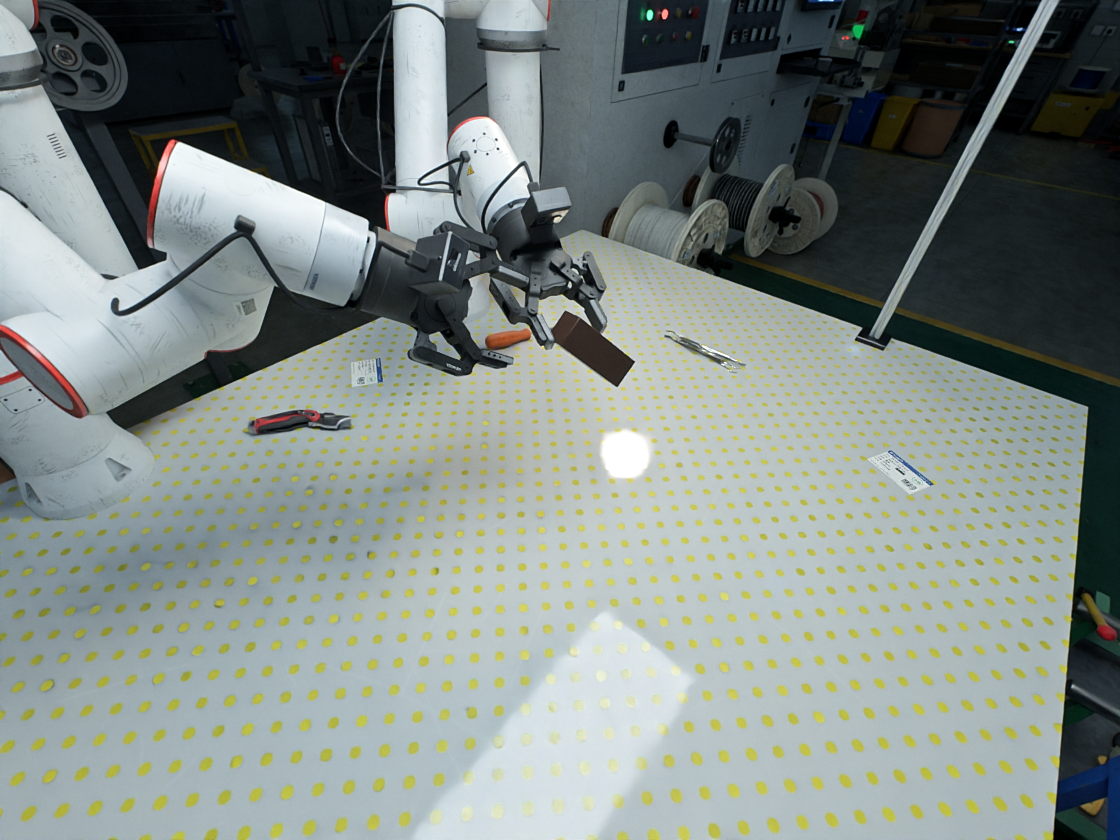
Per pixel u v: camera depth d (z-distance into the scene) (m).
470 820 0.458
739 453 0.821
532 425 0.857
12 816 0.450
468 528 0.696
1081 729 1.089
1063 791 0.812
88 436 0.667
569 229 2.009
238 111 5.802
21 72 0.497
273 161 4.410
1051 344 2.519
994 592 0.646
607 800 0.472
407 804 0.465
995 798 0.482
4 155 0.520
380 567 0.647
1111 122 6.058
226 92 5.693
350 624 0.590
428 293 0.423
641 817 0.463
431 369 0.967
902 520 0.728
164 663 0.551
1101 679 1.170
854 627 0.606
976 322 2.661
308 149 3.309
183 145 0.356
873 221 3.742
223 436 0.815
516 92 0.840
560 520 0.710
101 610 0.594
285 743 0.498
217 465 0.768
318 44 8.057
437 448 0.809
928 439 0.860
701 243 1.855
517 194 0.595
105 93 1.369
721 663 0.569
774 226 2.414
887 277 3.037
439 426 0.848
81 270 0.384
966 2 6.214
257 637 0.575
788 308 1.188
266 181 0.383
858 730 0.522
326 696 0.531
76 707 0.517
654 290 1.235
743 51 2.251
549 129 1.840
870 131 5.530
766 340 1.080
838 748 0.510
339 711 0.521
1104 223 3.858
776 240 3.231
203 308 0.421
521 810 0.464
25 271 0.359
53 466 0.650
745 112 2.532
